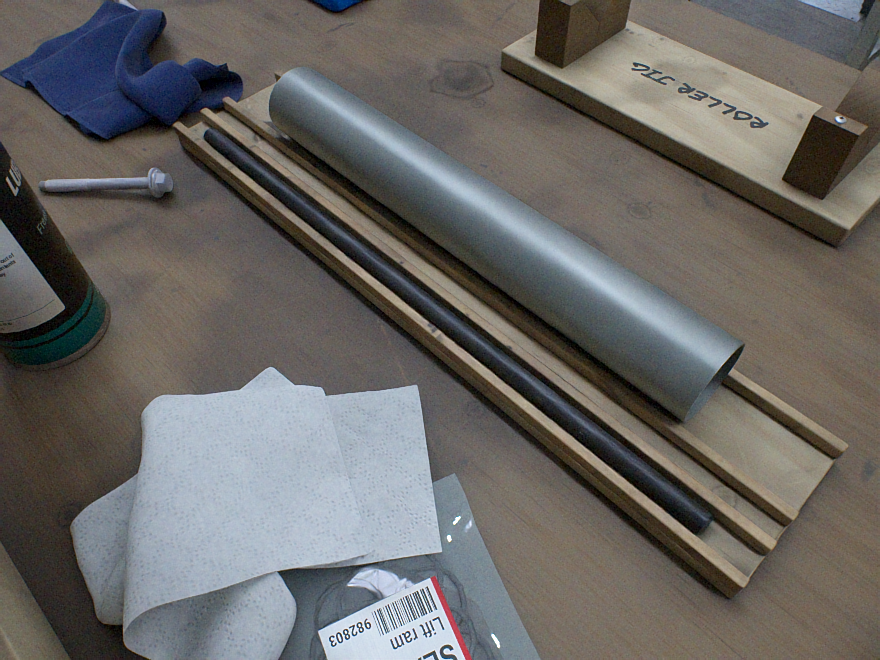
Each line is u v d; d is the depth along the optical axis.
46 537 0.341
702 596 0.317
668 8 0.629
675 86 0.526
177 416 0.338
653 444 0.353
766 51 0.583
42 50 0.605
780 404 0.355
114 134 0.530
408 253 0.438
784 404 0.355
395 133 0.434
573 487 0.351
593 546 0.332
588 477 0.348
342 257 0.425
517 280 0.380
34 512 0.350
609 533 0.336
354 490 0.340
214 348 0.409
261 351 0.407
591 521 0.340
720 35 0.600
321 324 0.418
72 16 0.646
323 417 0.351
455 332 0.388
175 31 0.625
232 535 0.306
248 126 0.522
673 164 0.499
